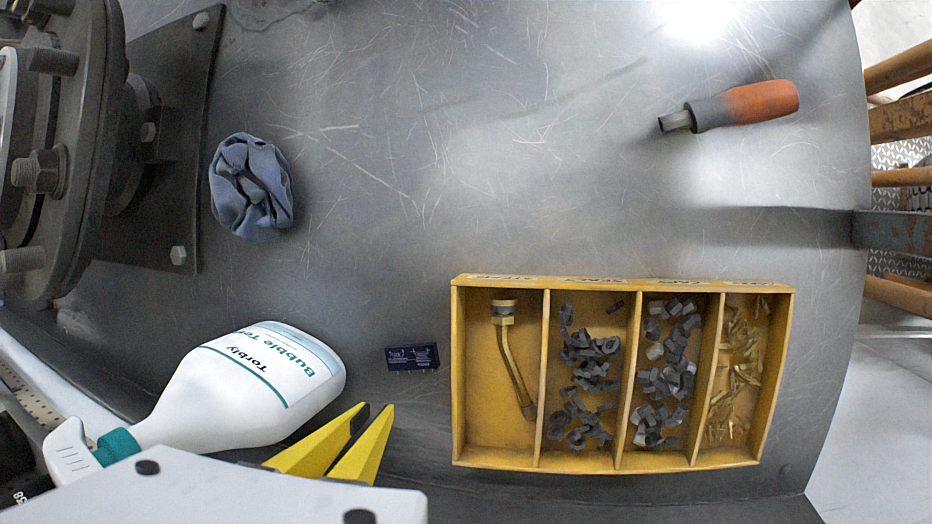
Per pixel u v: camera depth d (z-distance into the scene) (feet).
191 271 1.282
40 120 0.695
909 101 1.210
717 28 0.885
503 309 1.021
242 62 1.197
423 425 1.192
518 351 1.094
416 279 1.144
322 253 1.197
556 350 1.072
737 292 0.862
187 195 1.253
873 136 1.637
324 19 1.119
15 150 0.648
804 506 0.875
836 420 1.553
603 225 1.025
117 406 1.300
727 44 0.885
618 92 0.976
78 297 1.583
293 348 1.105
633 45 0.949
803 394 0.933
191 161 1.235
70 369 1.466
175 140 1.221
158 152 1.151
